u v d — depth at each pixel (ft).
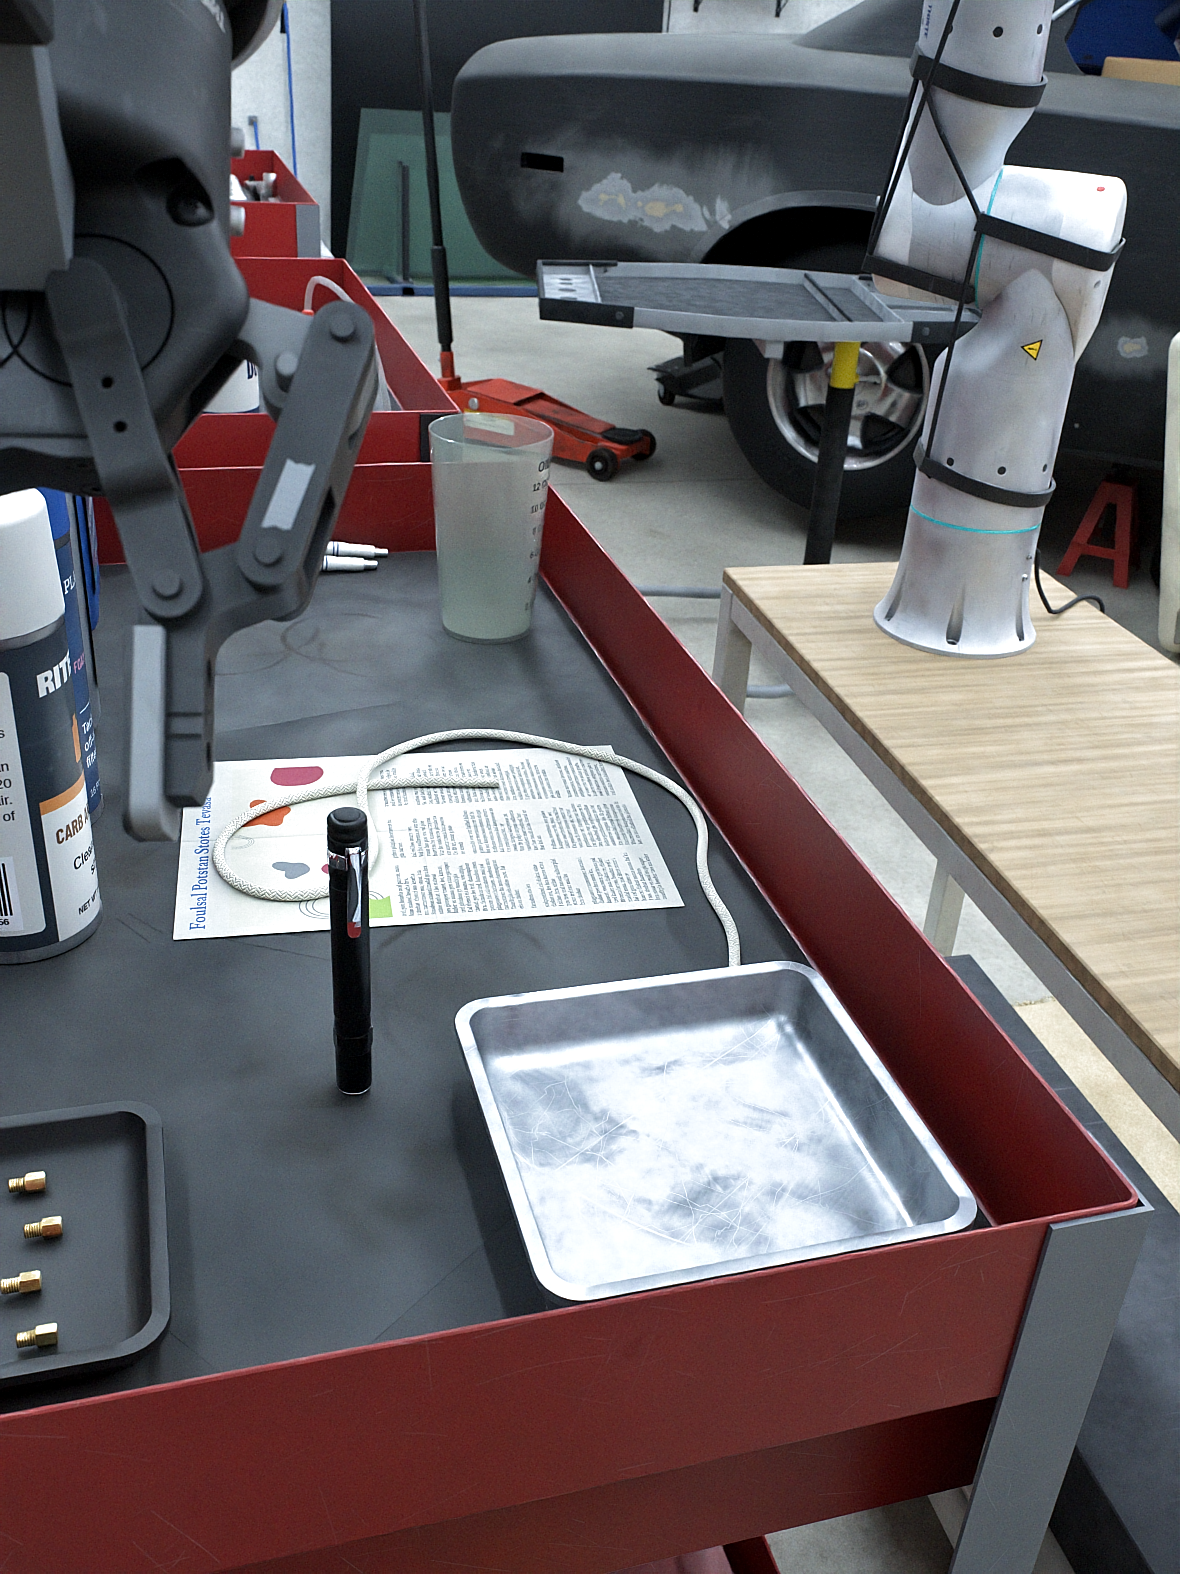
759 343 8.191
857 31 10.599
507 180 11.868
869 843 7.889
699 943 2.200
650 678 2.831
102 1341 1.494
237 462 3.880
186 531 0.882
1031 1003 6.678
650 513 12.635
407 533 3.606
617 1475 1.440
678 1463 1.459
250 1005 2.004
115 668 2.921
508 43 11.767
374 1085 1.875
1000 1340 1.513
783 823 2.261
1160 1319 4.059
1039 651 4.619
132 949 2.100
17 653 1.852
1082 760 3.958
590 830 2.471
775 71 10.564
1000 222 3.993
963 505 4.376
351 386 0.910
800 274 9.406
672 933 2.218
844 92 10.309
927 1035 1.868
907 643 4.594
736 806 2.448
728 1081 1.910
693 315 7.921
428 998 2.041
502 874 2.333
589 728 2.812
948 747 3.979
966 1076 1.781
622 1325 1.331
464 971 2.101
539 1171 1.745
